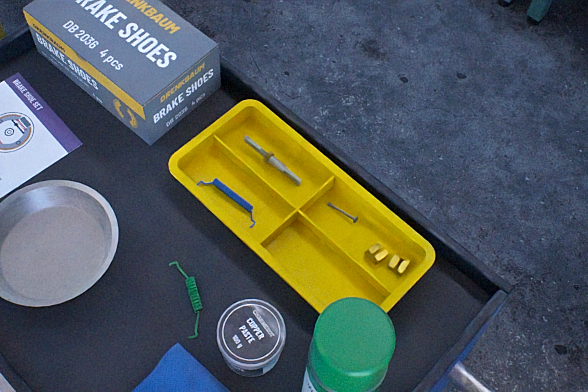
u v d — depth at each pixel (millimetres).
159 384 791
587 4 2437
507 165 2091
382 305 831
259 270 879
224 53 2279
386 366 593
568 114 2193
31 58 1040
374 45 2314
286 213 918
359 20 2369
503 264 1928
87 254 868
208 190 932
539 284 1900
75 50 941
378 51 2301
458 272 885
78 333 831
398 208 902
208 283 868
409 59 2288
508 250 1948
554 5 2431
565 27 2380
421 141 2125
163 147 967
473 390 871
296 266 881
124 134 976
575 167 2097
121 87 912
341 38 2326
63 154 956
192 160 951
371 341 587
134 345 826
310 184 942
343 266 883
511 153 2113
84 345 824
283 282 872
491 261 1930
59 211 898
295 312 852
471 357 1793
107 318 842
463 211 2008
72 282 849
